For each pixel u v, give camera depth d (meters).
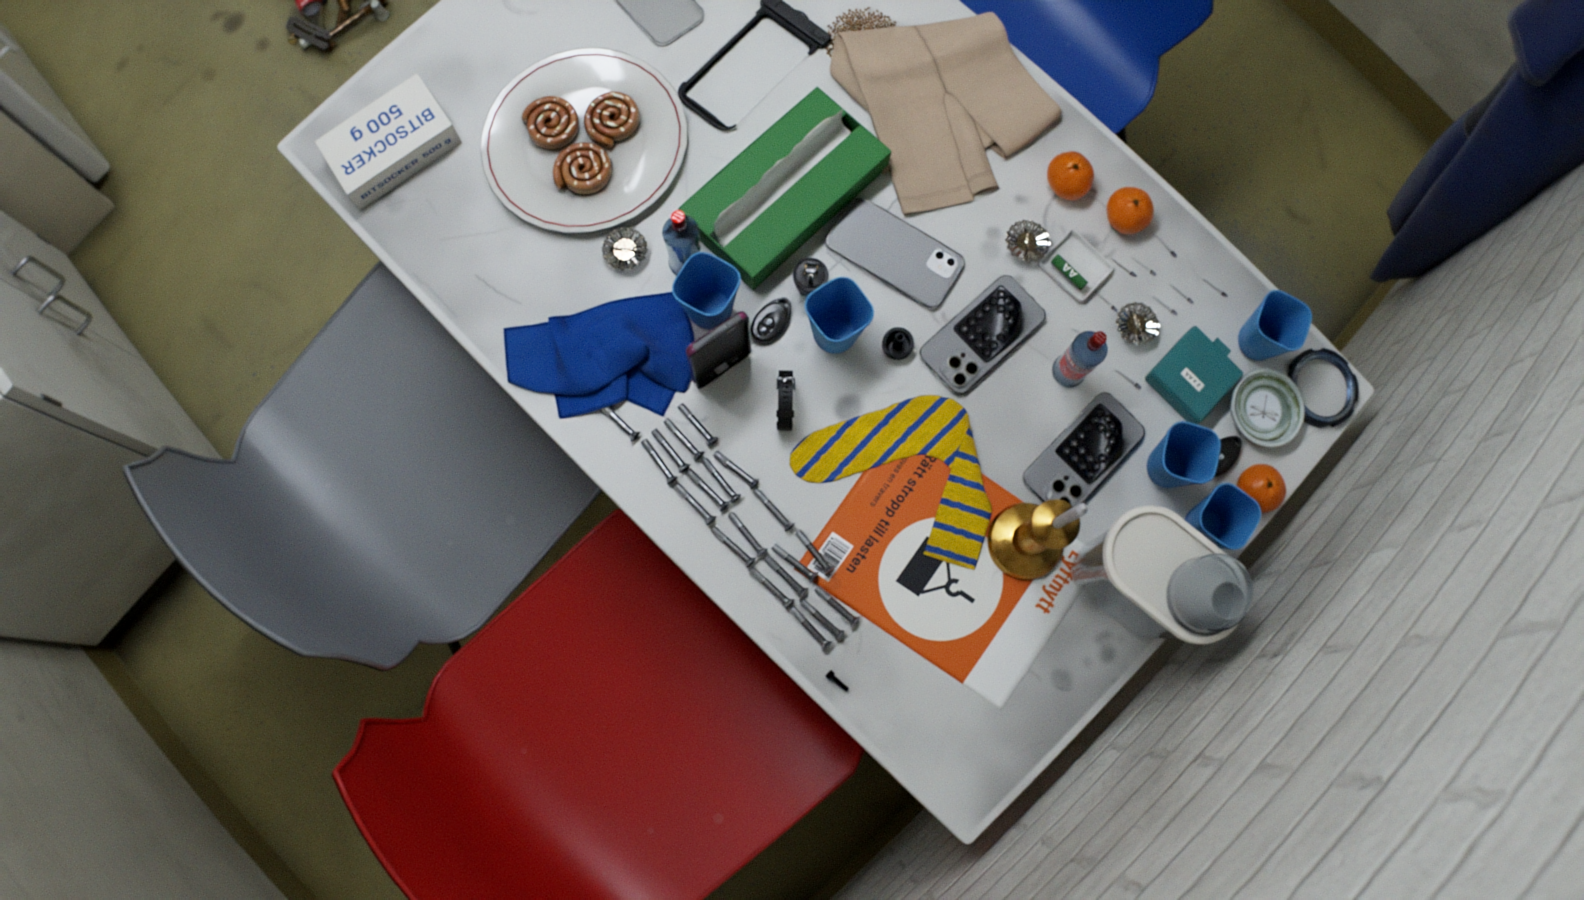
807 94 1.468
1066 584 1.420
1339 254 2.261
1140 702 1.406
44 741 1.621
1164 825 0.994
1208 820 0.918
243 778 2.079
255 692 2.106
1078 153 1.467
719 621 1.690
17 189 1.973
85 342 1.812
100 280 2.237
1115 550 1.230
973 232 1.492
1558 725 0.563
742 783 1.642
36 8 2.351
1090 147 1.513
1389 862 0.617
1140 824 1.048
